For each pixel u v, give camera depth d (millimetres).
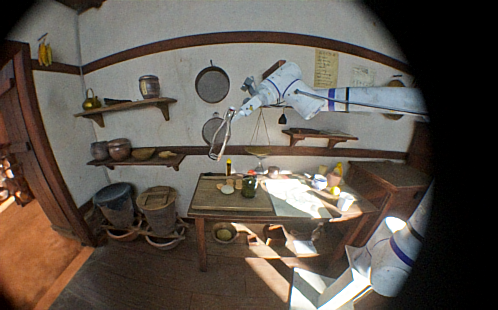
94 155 1134
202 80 978
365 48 611
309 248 955
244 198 797
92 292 841
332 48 693
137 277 1013
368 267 387
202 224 817
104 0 741
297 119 979
